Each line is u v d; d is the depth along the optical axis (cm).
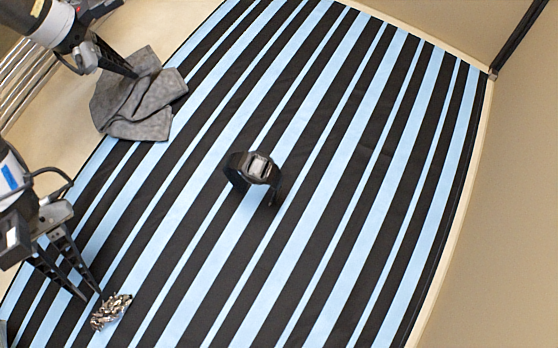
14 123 57.5
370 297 48.0
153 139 55.5
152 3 70.6
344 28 68.5
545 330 21.2
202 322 45.8
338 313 47.0
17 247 26.0
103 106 54.3
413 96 62.3
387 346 45.2
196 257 49.5
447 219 53.0
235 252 50.0
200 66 63.1
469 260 43.7
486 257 39.0
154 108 56.6
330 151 57.0
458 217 53.3
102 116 54.3
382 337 45.7
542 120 37.7
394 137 58.6
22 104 57.5
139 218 51.3
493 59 65.1
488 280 35.6
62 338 43.0
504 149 47.9
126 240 49.9
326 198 53.8
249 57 64.2
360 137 58.3
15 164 30.6
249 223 51.8
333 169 55.8
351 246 51.0
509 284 30.6
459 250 48.9
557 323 20.2
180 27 67.4
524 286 27.7
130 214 51.5
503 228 38.0
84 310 45.1
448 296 44.4
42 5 30.8
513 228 35.4
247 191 53.8
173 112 58.9
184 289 47.5
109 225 50.6
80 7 37.0
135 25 67.7
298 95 61.1
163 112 58.0
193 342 44.6
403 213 53.2
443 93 63.1
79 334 43.6
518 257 31.4
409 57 66.3
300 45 65.9
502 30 58.1
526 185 36.4
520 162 40.5
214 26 67.5
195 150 56.2
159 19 68.4
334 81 62.7
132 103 54.7
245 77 62.3
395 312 47.2
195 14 69.0
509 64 59.0
